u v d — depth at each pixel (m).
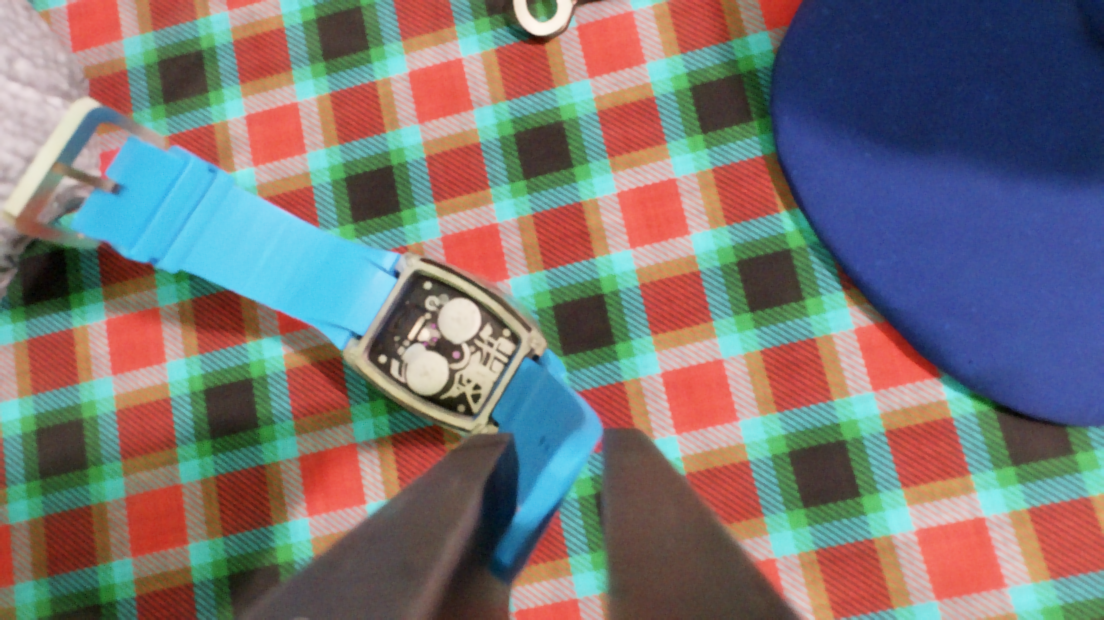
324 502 0.190
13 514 0.199
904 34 0.174
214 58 0.213
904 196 0.173
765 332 0.183
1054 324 0.165
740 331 0.183
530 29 0.197
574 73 0.199
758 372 0.181
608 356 0.186
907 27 0.174
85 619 0.193
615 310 0.188
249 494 0.192
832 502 0.175
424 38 0.206
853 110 0.178
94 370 0.203
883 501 0.174
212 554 0.191
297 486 0.191
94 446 0.200
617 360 0.186
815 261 0.184
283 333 0.198
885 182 0.175
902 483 0.174
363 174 0.202
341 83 0.207
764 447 0.179
